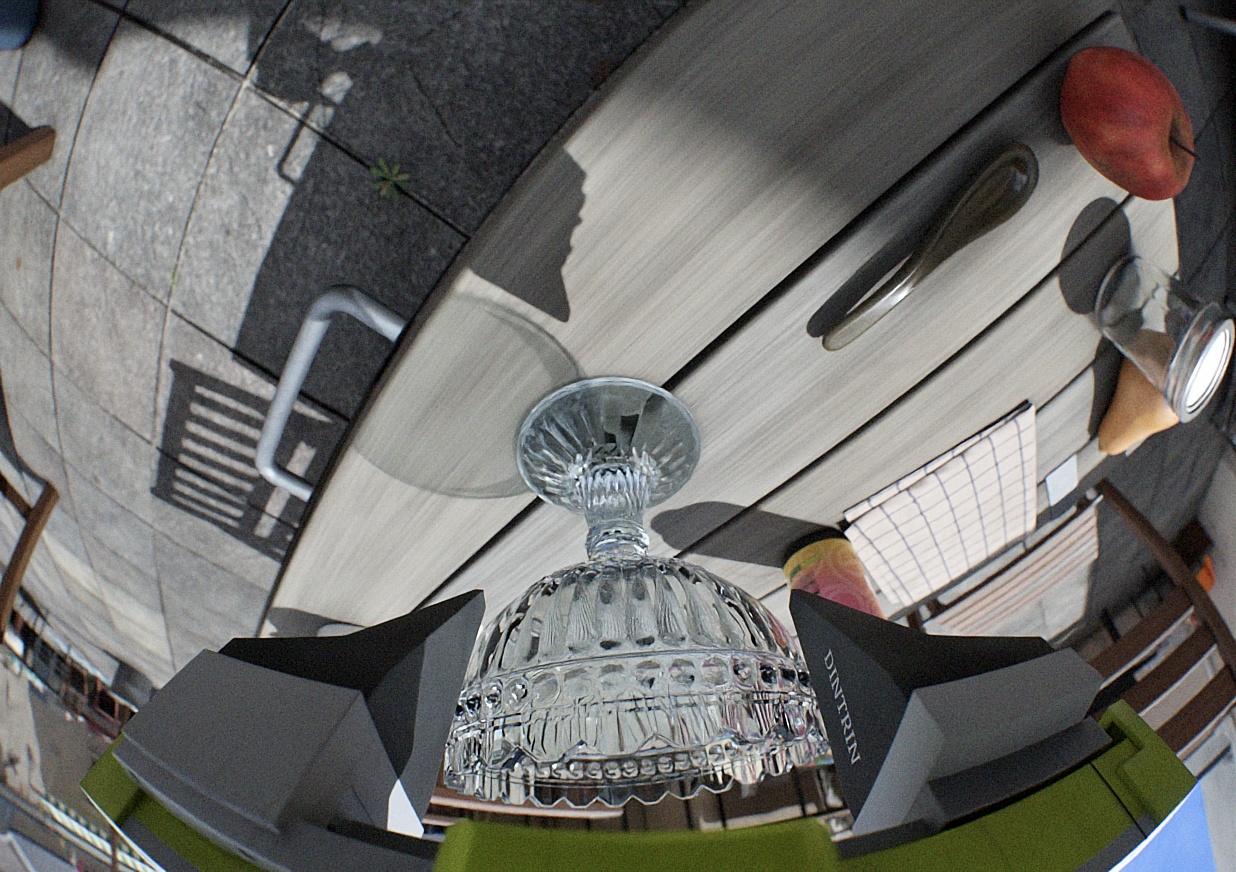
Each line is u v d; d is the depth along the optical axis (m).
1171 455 1.422
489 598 0.321
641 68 0.129
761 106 0.140
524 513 0.270
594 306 0.186
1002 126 0.140
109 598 1.304
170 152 0.438
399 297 0.701
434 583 0.304
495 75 0.508
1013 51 0.116
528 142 0.577
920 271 0.172
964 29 0.114
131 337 0.622
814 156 0.152
